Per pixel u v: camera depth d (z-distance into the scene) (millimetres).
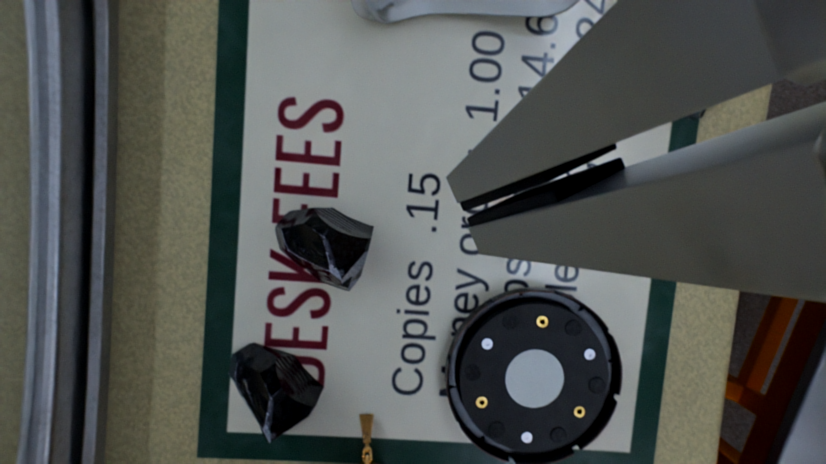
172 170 312
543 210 90
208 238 318
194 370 325
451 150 321
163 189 313
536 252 97
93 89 304
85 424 312
